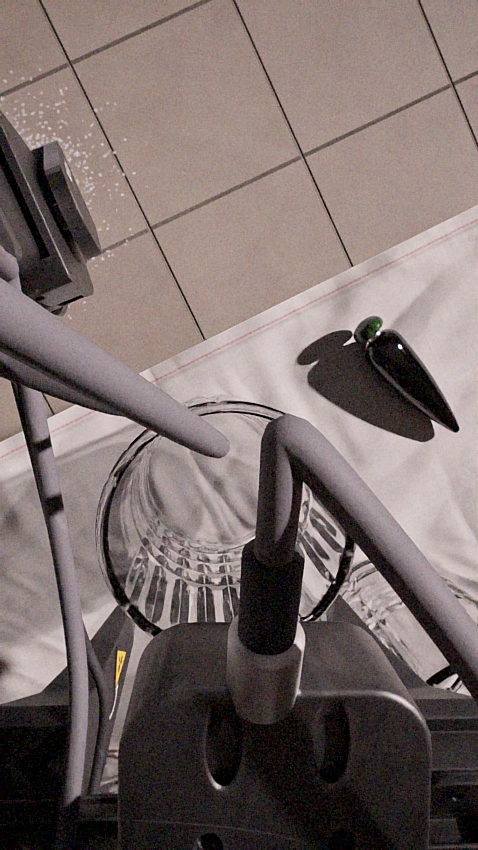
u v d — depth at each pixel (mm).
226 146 1033
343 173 1053
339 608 226
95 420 330
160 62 1012
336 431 342
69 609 157
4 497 330
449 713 165
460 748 163
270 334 334
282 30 1025
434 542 353
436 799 159
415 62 1048
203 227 1041
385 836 89
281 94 1033
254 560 74
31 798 160
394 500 349
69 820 155
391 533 66
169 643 102
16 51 991
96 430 331
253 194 1043
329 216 1058
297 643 82
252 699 83
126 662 222
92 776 169
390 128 1054
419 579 66
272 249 1054
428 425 347
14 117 1000
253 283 1056
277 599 75
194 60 1016
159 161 1025
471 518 354
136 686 96
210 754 88
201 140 1028
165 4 1005
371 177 1058
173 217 1035
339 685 88
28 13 988
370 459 345
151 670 96
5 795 159
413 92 1052
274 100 1033
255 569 74
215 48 1018
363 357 340
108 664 197
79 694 157
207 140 1029
